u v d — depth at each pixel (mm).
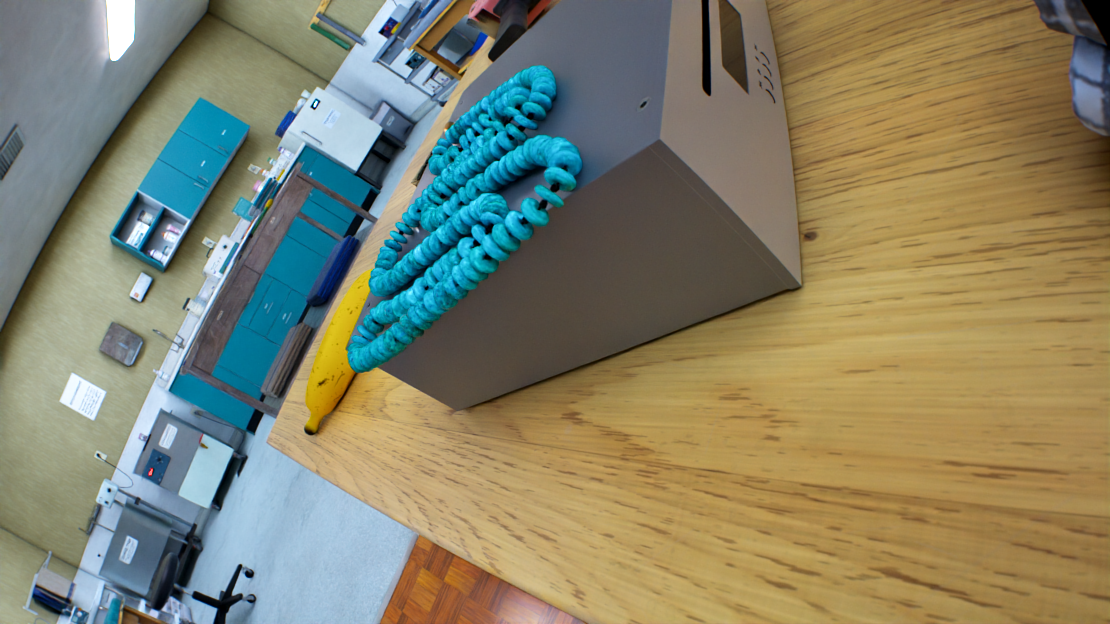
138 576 4809
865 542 122
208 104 5201
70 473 4944
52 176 4062
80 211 4937
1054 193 103
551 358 253
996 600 87
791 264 171
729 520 160
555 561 212
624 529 193
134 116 5131
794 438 154
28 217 3992
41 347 4801
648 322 213
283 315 5364
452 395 310
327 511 2780
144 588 4832
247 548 3745
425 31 3816
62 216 4848
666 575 169
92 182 4976
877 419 134
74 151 4261
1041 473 89
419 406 378
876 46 179
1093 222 90
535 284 213
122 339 5090
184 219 5225
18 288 4600
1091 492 76
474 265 184
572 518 216
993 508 97
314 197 5469
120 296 5178
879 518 122
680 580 164
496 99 256
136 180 5195
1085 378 85
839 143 182
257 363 5259
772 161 184
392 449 382
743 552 151
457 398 312
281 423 695
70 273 4922
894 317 140
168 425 4907
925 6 161
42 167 3730
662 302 201
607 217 174
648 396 213
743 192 163
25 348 4718
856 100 181
